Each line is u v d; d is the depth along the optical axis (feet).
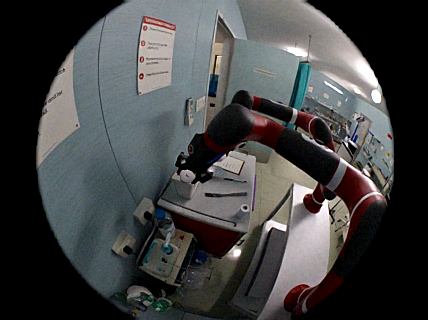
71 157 0.579
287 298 1.056
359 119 5.026
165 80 1.566
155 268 1.376
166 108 1.873
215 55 14.950
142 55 0.967
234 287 2.952
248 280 2.864
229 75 5.820
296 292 1.080
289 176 7.738
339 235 4.108
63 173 0.499
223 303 2.403
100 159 0.926
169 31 1.108
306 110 15.144
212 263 3.698
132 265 1.481
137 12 0.509
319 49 4.822
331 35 2.189
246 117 0.946
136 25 0.638
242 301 2.217
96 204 0.897
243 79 5.702
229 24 3.152
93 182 0.859
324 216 2.537
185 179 1.646
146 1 0.459
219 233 2.273
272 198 6.295
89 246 0.685
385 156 4.935
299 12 1.936
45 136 0.274
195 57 2.120
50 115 0.283
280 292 1.224
